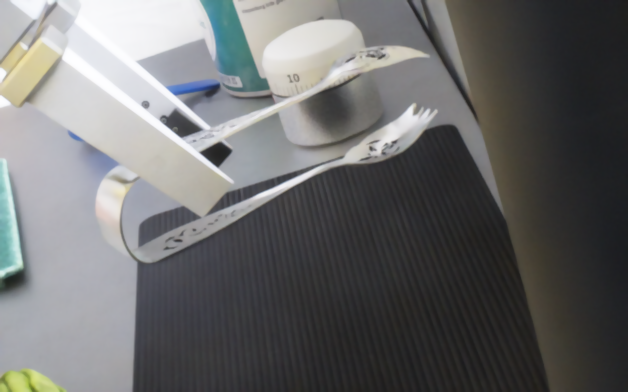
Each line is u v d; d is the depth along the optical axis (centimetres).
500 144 17.0
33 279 82.7
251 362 65.3
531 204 16.8
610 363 17.0
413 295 66.1
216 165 65.2
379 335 63.8
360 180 80.0
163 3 129.0
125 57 65.0
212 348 67.8
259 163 88.0
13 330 77.2
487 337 60.6
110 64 64.4
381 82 93.9
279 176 84.3
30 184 97.5
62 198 93.2
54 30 59.9
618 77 15.8
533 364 57.4
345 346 63.9
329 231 75.4
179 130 64.8
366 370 61.4
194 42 115.4
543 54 15.9
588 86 15.9
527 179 16.7
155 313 73.1
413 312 64.7
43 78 58.8
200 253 78.0
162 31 121.0
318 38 86.4
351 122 86.4
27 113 112.3
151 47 117.7
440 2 85.8
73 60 59.7
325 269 71.5
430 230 71.6
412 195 76.0
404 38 100.3
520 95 16.3
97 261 82.2
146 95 64.7
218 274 74.9
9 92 58.9
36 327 76.7
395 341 62.9
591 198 16.3
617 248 16.4
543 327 17.8
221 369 65.6
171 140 60.5
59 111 59.7
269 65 87.2
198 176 61.1
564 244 16.7
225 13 97.0
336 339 64.8
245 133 93.4
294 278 71.7
